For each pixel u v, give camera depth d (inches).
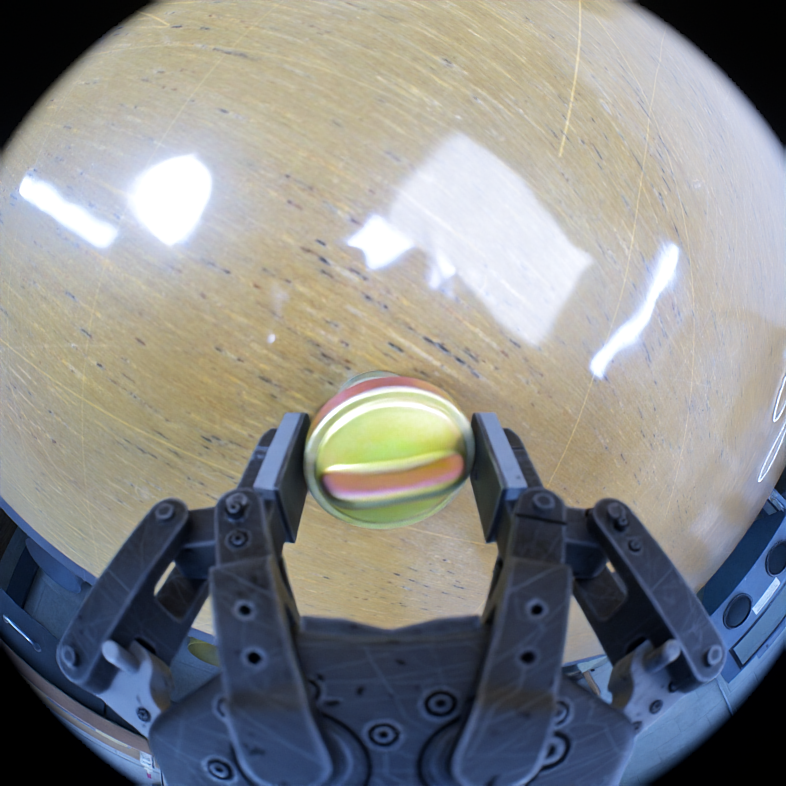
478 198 4.19
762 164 3.70
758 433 10.01
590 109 3.57
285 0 2.01
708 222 4.75
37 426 4.09
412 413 3.67
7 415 3.73
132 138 2.72
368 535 6.44
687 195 4.42
